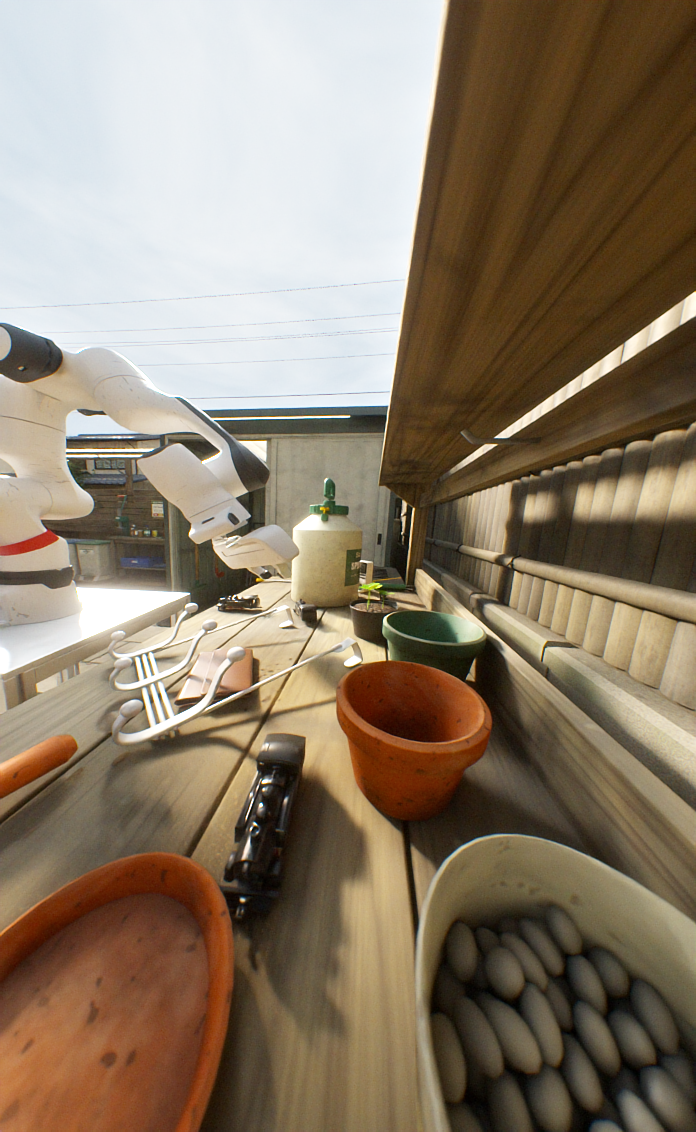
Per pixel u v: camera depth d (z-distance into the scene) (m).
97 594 0.811
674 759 0.293
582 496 0.509
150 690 0.336
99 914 0.142
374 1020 0.117
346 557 0.683
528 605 0.664
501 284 0.160
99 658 1.711
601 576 0.445
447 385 0.276
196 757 0.244
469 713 0.220
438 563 1.549
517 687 0.274
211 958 0.127
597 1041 0.093
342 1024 0.115
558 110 0.094
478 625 0.365
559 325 0.191
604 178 0.111
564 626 0.536
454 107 0.094
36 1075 0.101
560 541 0.560
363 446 1.909
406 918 0.147
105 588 3.406
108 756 0.242
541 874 0.122
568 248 0.139
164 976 0.124
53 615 0.602
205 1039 0.106
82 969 0.125
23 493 0.539
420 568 0.932
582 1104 0.083
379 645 0.484
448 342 0.212
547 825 0.196
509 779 0.232
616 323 0.187
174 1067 0.103
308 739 0.267
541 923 0.120
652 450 0.388
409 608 0.711
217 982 0.117
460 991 0.102
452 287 0.163
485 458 0.379
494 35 0.080
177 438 2.070
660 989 0.102
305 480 2.002
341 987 0.125
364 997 0.122
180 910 0.145
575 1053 0.090
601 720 0.401
